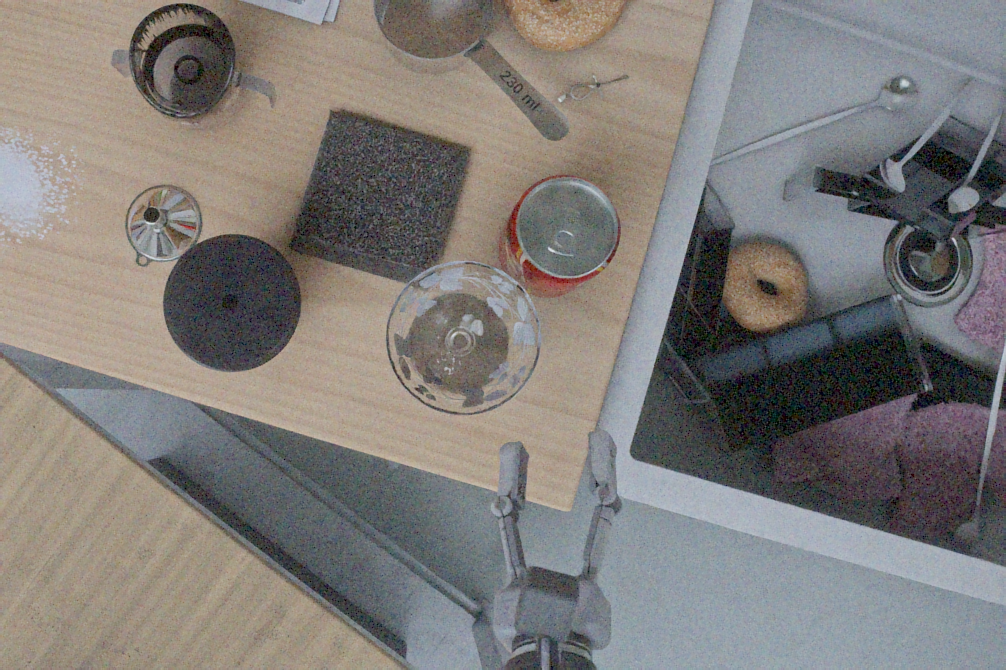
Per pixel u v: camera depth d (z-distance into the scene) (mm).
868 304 1033
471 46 794
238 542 924
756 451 1085
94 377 1231
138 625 918
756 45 1098
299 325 838
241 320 726
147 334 837
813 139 1095
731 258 1058
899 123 1096
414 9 844
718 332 1084
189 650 917
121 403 1754
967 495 1062
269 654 918
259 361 728
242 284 727
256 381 836
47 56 844
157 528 921
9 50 844
